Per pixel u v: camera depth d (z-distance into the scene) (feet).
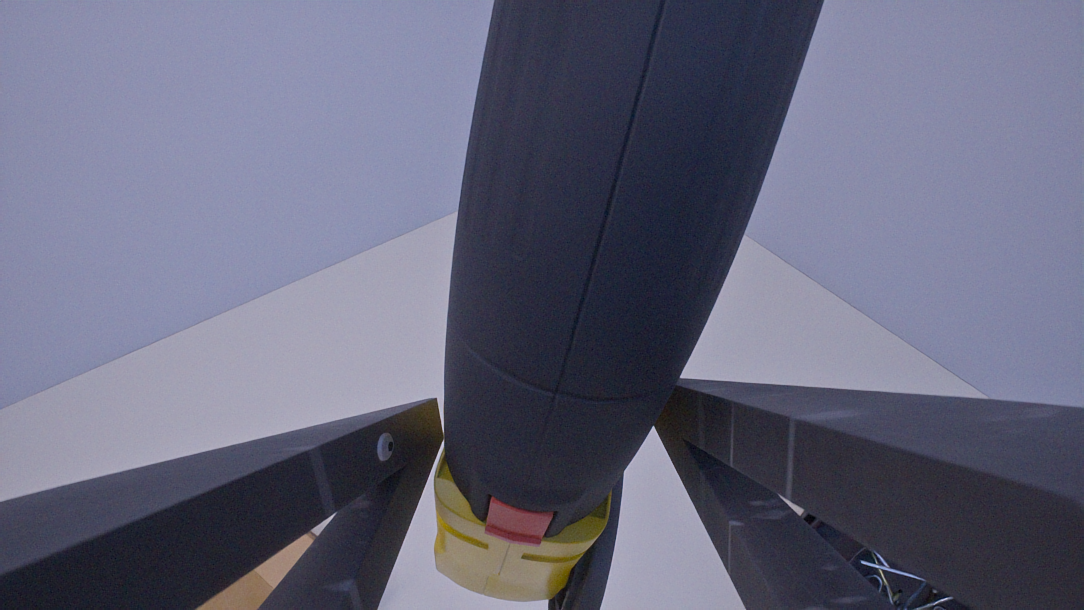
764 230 2.133
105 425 2.030
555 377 0.174
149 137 1.832
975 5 1.134
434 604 1.376
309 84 1.988
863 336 1.783
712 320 1.939
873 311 1.805
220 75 1.821
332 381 2.013
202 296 2.330
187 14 1.668
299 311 2.356
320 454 0.182
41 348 2.115
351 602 0.197
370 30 1.975
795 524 0.205
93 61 1.625
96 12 1.556
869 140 1.515
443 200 2.673
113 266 2.052
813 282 1.999
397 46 2.064
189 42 1.717
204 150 1.950
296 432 0.211
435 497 0.286
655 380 0.185
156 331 2.326
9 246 1.829
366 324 2.222
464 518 0.274
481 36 2.213
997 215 1.294
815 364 1.731
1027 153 1.175
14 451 2.005
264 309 2.407
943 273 1.499
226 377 2.120
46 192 1.782
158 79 1.738
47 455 1.964
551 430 0.192
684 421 0.250
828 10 1.443
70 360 2.209
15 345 2.055
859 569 1.281
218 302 2.391
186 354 2.262
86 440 1.988
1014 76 1.130
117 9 1.576
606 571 0.356
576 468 0.212
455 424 0.233
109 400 2.128
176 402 2.061
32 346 2.091
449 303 0.208
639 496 1.500
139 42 1.652
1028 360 1.393
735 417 0.189
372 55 2.037
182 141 1.893
